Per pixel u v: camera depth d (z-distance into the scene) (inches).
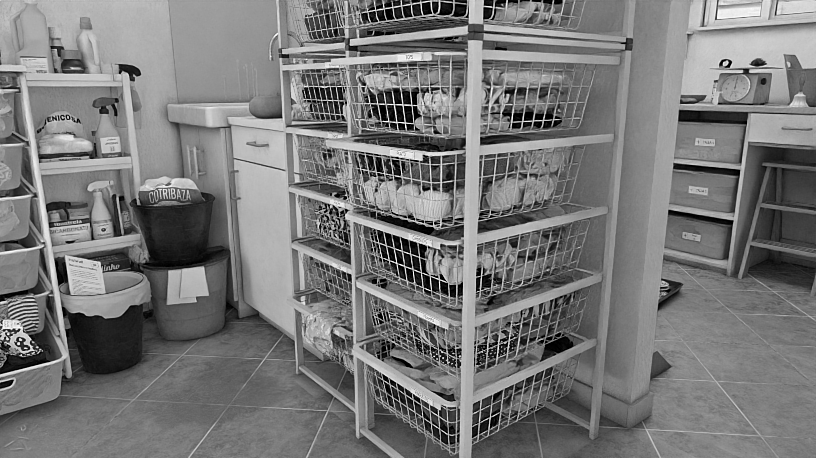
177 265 90.04
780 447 63.12
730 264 119.16
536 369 55.84
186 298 85.92
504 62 69.27
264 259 87.73
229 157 91.77
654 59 58.06
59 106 93.60
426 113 48.85
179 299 85.77
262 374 79.19
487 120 47.98
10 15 87.45
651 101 58.97
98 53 88.08
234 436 65.19
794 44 122.22
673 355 84.67
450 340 51.49
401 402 58.88
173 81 103.86
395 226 51.29
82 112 95.80
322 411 70.18
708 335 91.44
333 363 82.31
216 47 107.35
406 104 49.29
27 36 82.42
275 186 80.89
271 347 87.37
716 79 135.42
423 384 55.07
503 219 54.09
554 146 51.17
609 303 61.16
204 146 96.80
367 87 52.18
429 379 55.33
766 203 116.37
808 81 107.58
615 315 66.14
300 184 73.21
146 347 87.40
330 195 67.89
